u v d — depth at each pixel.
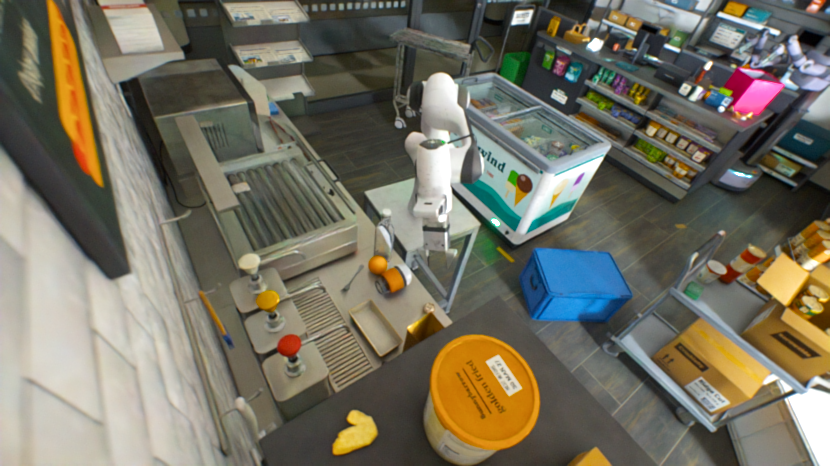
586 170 2.674
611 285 2.386
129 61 1.140
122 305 0.335
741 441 2.038
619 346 2.273
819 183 4.261
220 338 1.158
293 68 3.500
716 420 1.957
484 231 3.053
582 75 3.965
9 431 0.137
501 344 0.454
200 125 1.264
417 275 2.635
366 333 1.235
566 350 2.363
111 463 0.208
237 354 1.133
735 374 1.851
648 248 3.172
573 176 2.601
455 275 2.079
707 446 2.051
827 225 2.079
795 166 4.135
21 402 0.152
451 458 0.457
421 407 0.517
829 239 1.984
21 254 0.203
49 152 0.245
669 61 5.056
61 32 0.481
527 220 2.674
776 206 3.926
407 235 1.663
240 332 1.184
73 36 0.575
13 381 0.150
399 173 3.465
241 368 1.105
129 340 0.314
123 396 0.253
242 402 0.557
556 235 3.135
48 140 0.252
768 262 2.410
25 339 0.178
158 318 0.453
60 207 0.263
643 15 5.122
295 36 3.322
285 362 0.936
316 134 3.727
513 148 2.526
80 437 0.181
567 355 2.339
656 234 3.323
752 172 3.853
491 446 0.371
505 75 4.914
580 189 2.868
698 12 4.472
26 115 0.231
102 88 0.845
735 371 1.864
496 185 2.795
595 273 2.443
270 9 2.954
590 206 3.491
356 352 1.173
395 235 1.658
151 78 1.505
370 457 0.466
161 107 1.364
